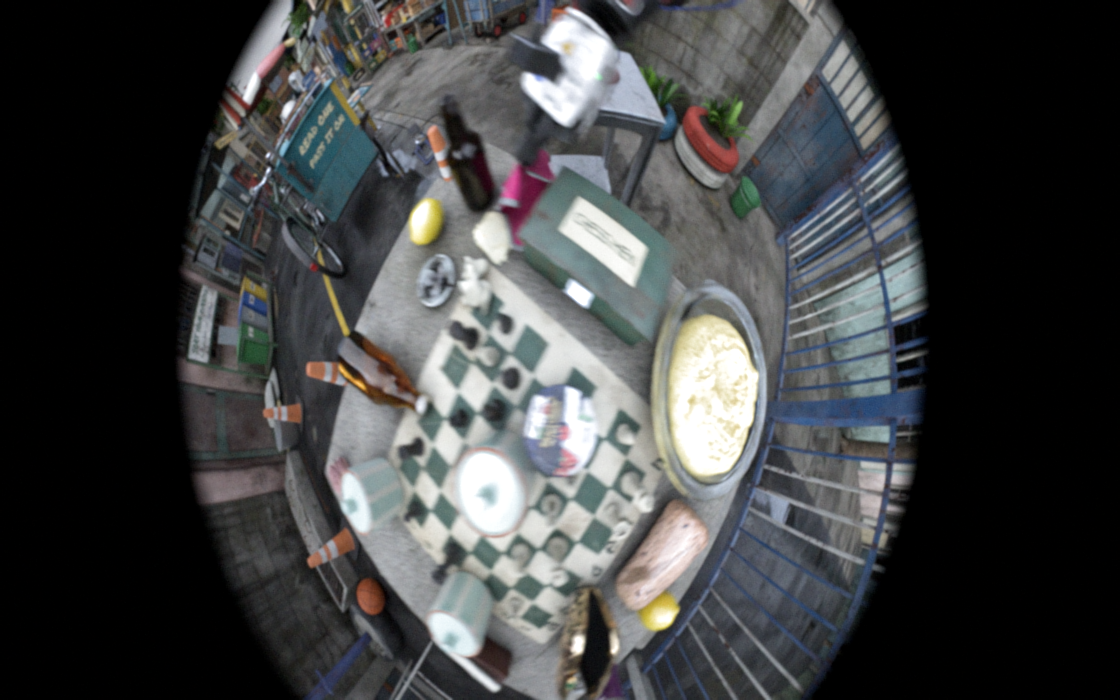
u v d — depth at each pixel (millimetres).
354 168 857
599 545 268
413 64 1767
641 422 298
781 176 849
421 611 233
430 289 336
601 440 295
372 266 1147
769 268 1123
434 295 321
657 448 291
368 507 191
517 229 334
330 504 851
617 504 274
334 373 746
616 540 268
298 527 618
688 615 629
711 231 1156
